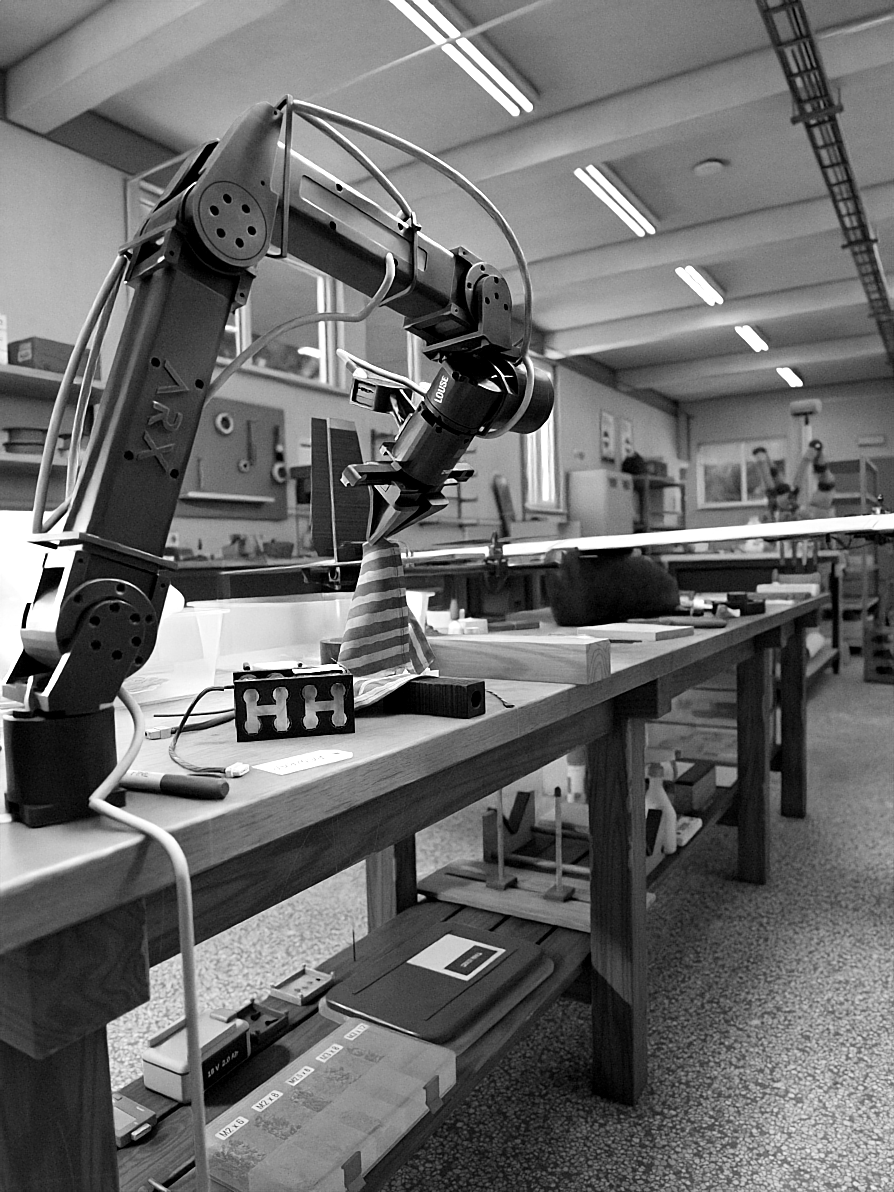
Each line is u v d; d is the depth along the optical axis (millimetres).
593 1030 1282
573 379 9154
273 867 625
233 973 1720
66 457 3664
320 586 5541
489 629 1601
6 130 3670
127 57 3256
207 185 493
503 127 4362
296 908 2050
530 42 3620
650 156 4720
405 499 740
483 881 1577
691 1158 1134
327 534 1148
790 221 5400
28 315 3781
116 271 527
